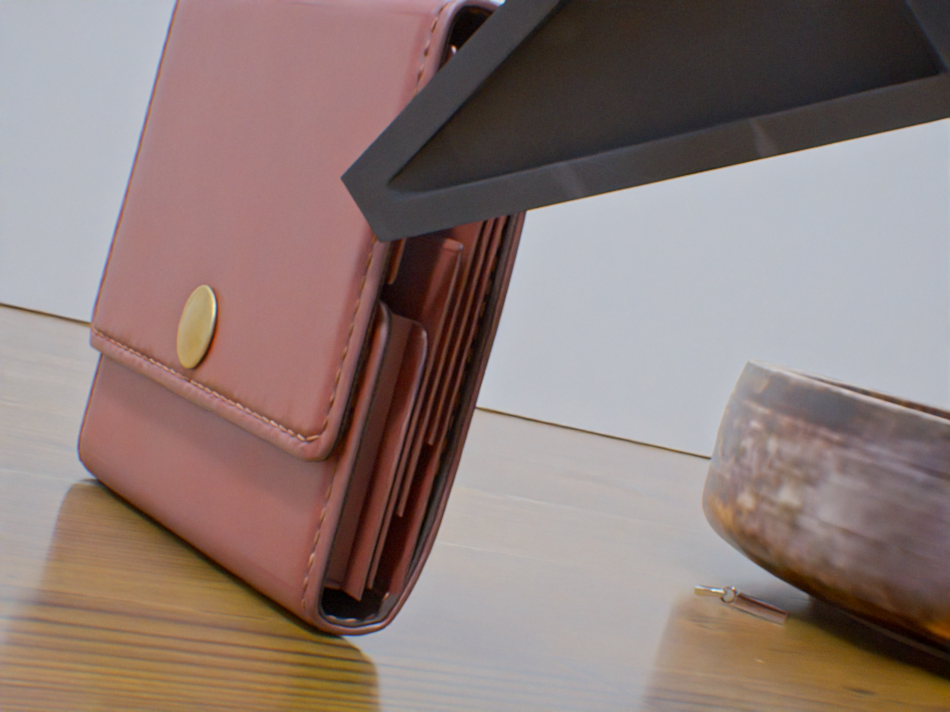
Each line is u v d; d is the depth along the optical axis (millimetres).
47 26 694
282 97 339
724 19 282
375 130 309
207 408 339
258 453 328
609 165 283
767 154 272
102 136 713
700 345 887
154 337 364
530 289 830
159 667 263
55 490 371
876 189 928
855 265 930
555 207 829
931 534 437
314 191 322
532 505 549
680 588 468
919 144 938
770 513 474
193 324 346
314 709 263
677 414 887
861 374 945
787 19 280
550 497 580
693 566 514
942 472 438
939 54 250
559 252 834
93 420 389
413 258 319
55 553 316
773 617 455
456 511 494
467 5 303
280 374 319
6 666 243
